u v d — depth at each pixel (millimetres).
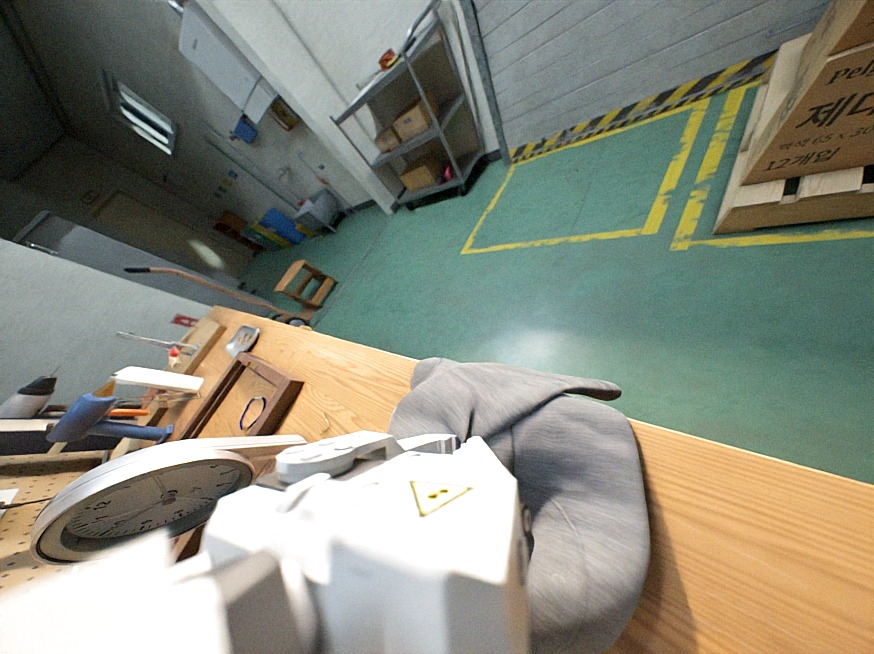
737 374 655
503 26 1105
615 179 1164
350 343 269
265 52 1378
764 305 688
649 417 709
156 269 1479
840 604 69
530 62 1187
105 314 1235
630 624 87
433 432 128
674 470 98
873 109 523
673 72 1070
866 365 553
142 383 431
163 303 1379
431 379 158
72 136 3436
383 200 2252
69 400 1233
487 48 1192
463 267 1464
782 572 76
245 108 1856
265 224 3513
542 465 113
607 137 1320
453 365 187
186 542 232
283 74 1464
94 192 3698
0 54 2110
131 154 3440
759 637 73
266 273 4163
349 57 1484
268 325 443
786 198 681
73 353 1197
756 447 583
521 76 1247
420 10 1199
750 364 650
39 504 479
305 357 310
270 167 2754
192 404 468
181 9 1418
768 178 701
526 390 134
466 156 1819
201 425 379
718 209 865
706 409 656
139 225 4157
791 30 885
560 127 1406
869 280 608
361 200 2823
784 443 564
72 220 3097
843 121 553
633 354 801
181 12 1426
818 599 71
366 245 2407
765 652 72
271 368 311
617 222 1054
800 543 77
